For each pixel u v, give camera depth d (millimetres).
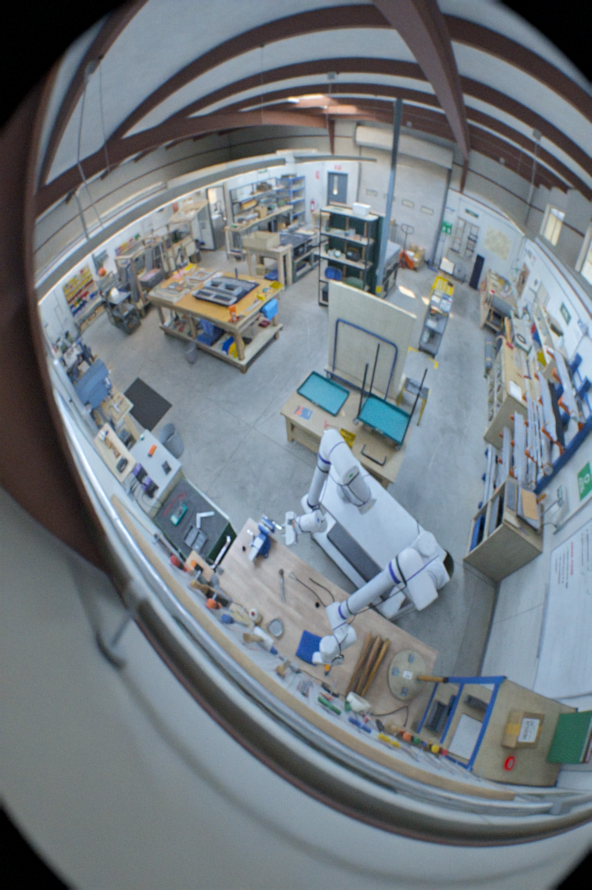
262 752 155
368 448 2945
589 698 570
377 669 1581
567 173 1027
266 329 4484
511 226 4641
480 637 2354
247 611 1772
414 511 3133
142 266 7129
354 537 2017
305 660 1610
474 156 3961
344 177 6803
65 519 226
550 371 2304
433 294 4138
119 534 560
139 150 2062
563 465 1874
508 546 2172
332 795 136
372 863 110
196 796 113
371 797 136
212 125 2836
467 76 730
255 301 3719
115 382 4371
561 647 1091
